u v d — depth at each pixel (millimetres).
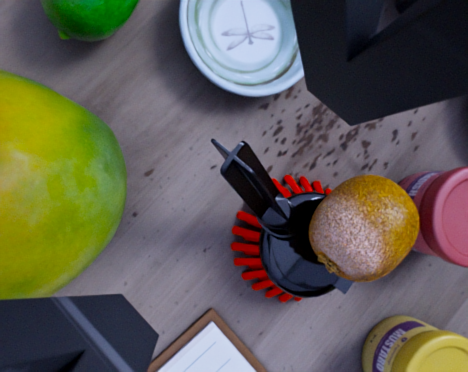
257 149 317
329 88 70
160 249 301
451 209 293
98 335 65
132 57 295
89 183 202
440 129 353
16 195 179
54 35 283
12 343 52
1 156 178
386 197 246
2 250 180
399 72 52
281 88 294
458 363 295
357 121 72
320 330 330
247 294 316
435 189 293
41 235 189
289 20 309
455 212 293
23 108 193
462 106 358
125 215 295
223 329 308
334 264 259
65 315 63
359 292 338
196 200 307
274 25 308
